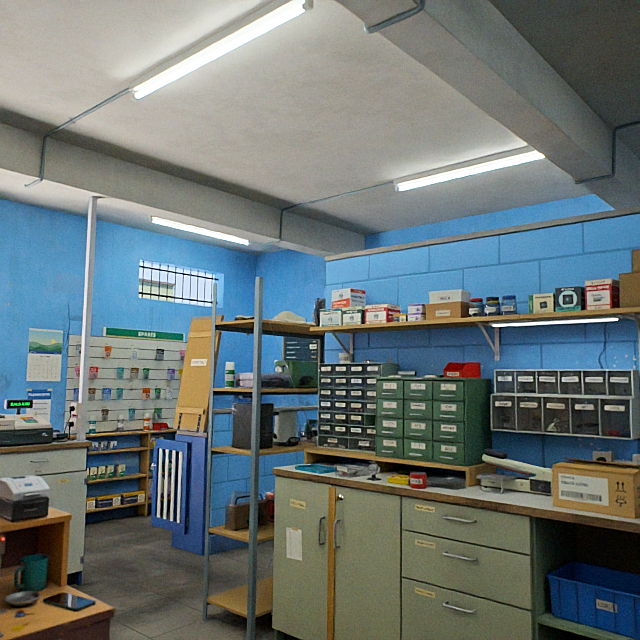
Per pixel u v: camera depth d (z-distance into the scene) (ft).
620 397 8.294
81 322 18.627
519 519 7.619
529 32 8.613
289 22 8.453
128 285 19.912
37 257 17.717
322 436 11.413
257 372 10.707
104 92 10.609
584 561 8.526
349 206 17.349
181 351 21.178
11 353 17.028
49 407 17.742
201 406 15.692
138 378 19.935
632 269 7.848
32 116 11.631
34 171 12.359
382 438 9.972
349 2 6.502
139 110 11.305
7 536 6.346
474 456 9.154
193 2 8.033
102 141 12.817
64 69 9.834
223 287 22.954
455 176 13.918
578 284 8.960
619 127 11.646
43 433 12.467
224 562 14.662
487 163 13.404
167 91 10.539
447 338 10.312
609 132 11.757
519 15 8.217
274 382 11.395
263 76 9.970
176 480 16.093
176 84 10.283
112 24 8.560
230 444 15.931
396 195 16.260
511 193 15.949
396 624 8.658
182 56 9.268
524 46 8.724
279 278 23.354
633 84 10.063
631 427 7.924
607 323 8.648
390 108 11.075
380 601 8.866
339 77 9.968
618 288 8.257
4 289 16.977
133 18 8.410
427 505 8.487
